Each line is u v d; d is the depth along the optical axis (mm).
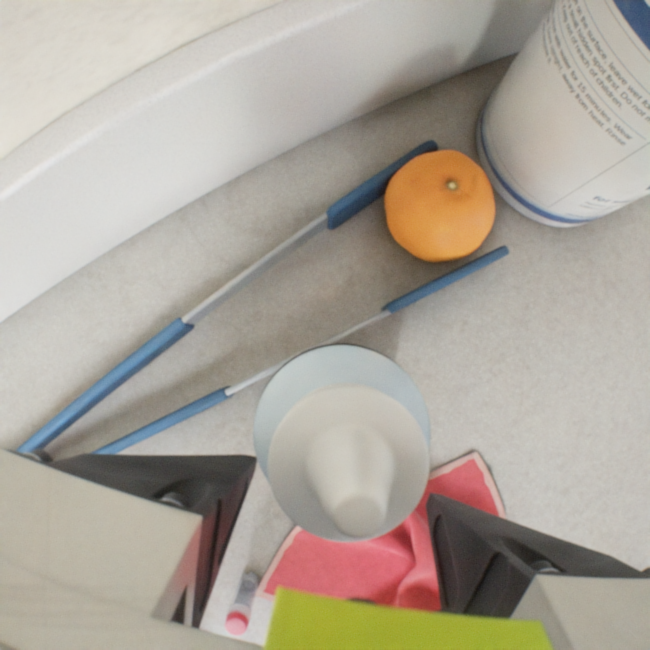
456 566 89
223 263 242
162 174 198
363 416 79
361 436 74
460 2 169
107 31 122
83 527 50
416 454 79
